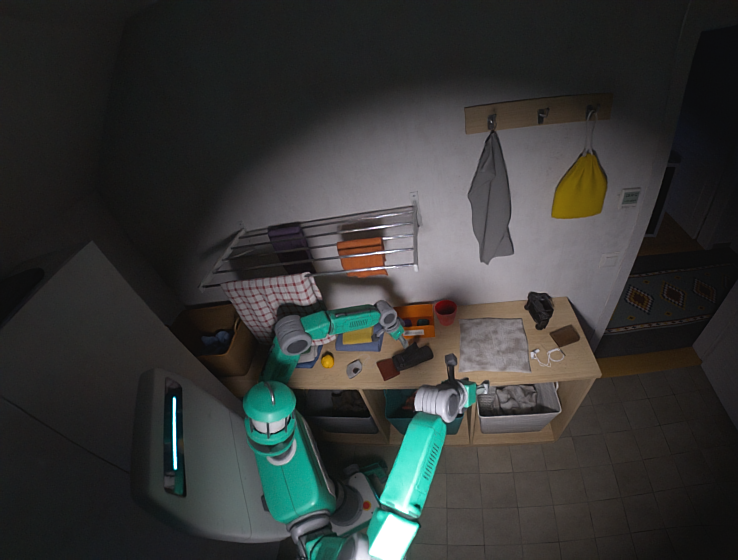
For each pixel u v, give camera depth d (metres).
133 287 1.503
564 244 1.246
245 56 0.896
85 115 0.932
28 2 0.485
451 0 0.741
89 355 0.760
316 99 0.978
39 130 0.752
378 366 1.369
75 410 0.686
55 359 0.656
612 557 1.141
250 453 0.909
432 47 0.836
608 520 1.278
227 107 1.016
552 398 1.568
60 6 0.535
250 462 0.874
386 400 1.741
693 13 0.620
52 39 0.608
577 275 1.347
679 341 1.892
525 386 1.789
